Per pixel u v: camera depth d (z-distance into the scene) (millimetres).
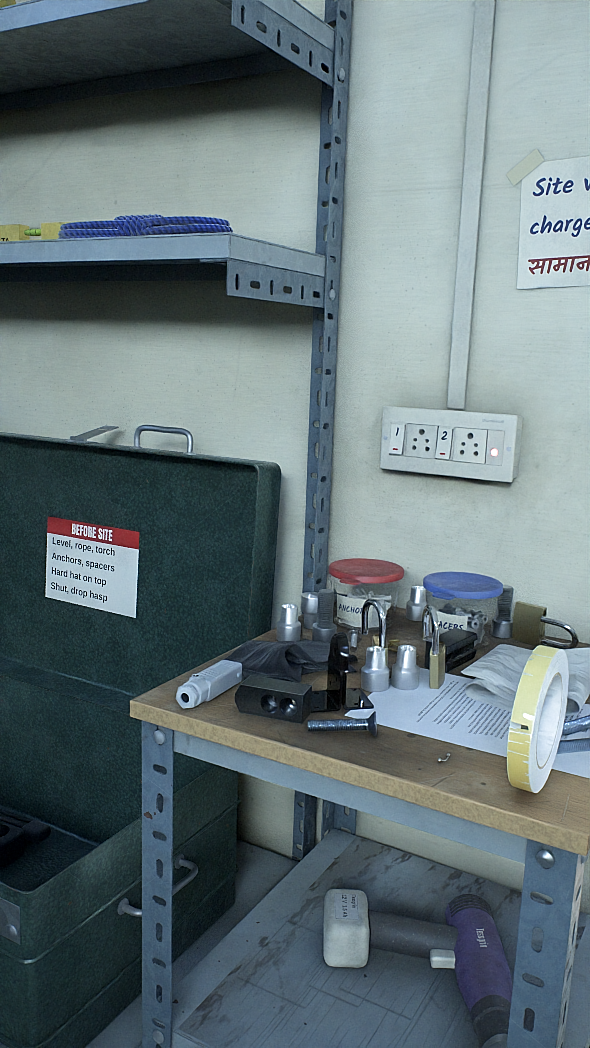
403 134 1125
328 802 1310
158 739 863
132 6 1039
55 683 1418
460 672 978
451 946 1017
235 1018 949
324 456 1242
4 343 1548
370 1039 927
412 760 761
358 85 1145
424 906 1154
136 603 1364
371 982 1011
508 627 1101
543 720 749
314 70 1065
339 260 1180
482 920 1036
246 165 1247
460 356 1124
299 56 1031
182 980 1003
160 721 850
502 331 1102
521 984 709
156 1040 935
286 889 1179
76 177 1406
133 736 1320
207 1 1016
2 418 1581
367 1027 943
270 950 1058
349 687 921
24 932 892
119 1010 1045
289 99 1197
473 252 1094
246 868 1358
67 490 1416
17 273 1479
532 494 1116
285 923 1109
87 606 1416
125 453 1348
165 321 1363
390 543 1229
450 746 791
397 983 1011
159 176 1325
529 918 696
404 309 1163
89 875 961
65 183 1420
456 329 1121
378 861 1253
